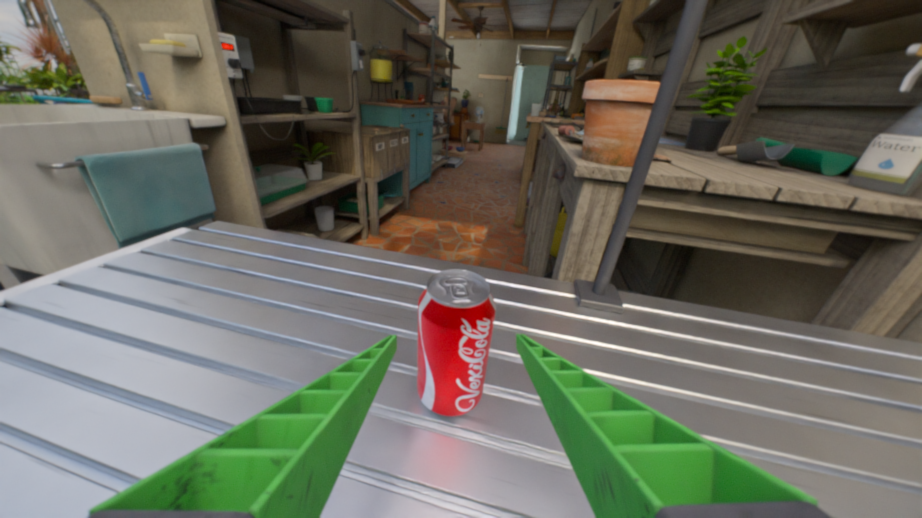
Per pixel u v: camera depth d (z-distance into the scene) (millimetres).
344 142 1990
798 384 321
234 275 426
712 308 440
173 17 892
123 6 910
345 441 88
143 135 787
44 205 640
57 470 201
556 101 3418
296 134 1955
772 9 830
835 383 324
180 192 835
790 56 833
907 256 464
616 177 492
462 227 2523
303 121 1923
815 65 728
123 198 714
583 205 532
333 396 94
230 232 549
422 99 3271
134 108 974
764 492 56
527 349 140
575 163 509
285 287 410
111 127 720
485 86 7701
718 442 258
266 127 1719
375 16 2634
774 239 567
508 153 6619
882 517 211
